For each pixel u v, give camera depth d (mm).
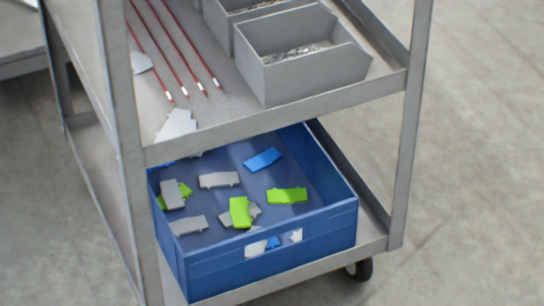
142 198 1251
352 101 1311
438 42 2223
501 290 1671
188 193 1664
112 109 1139
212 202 1655
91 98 1307
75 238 1764
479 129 1994
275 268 1525
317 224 1499
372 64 1385
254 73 1306
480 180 1880
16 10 1997
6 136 1976
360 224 1623
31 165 1911
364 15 1450
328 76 1321
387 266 1716
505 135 1980
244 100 1323
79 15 1480
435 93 2082
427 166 1910
